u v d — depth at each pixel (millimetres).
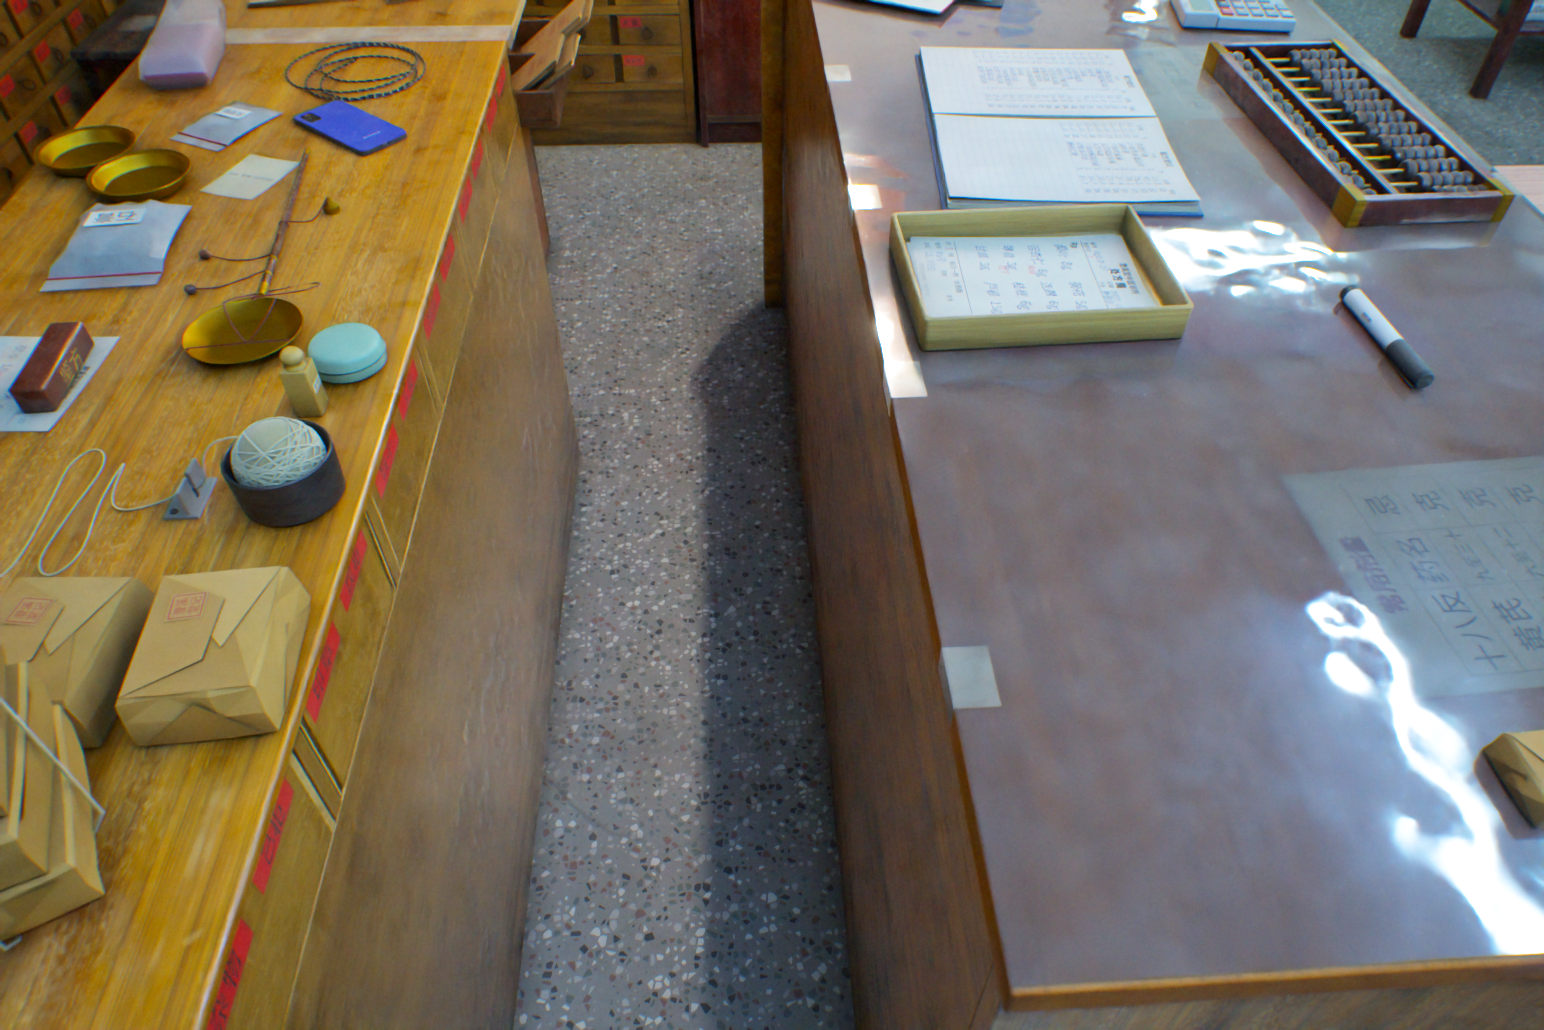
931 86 1272
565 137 3229
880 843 1095
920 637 798
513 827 1503
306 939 797
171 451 974
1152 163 1147
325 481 901
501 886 1418
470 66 1567
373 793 949
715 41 3020
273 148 1382
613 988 1496
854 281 1131
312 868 814
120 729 767
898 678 921
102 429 994
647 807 1692
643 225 2927
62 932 664
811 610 1978
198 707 733
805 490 2091
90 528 903
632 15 2985
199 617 773
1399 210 1075
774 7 2139
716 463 2256
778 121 2311
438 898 1133
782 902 1586
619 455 2270
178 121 1432
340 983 858
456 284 1308
